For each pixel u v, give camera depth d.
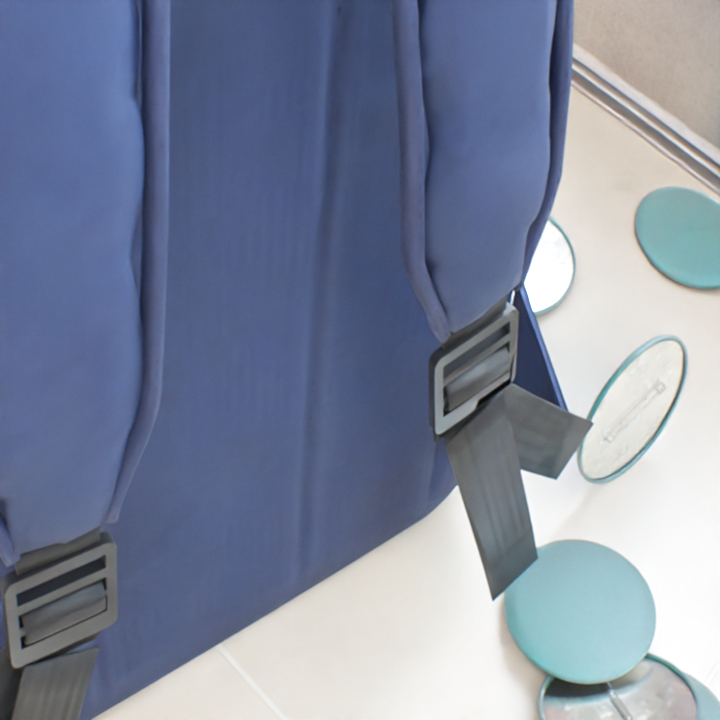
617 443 0.558
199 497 0.427
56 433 0.271
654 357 0.537
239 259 0.369
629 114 0.731
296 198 0.368
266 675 0.497
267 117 0.341
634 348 0.623
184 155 0.330
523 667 0.510
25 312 0.247
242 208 0.357
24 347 0.251
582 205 0.683
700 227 0.672
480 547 0.453
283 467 0.449
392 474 0.501
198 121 0.326
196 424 0.403
